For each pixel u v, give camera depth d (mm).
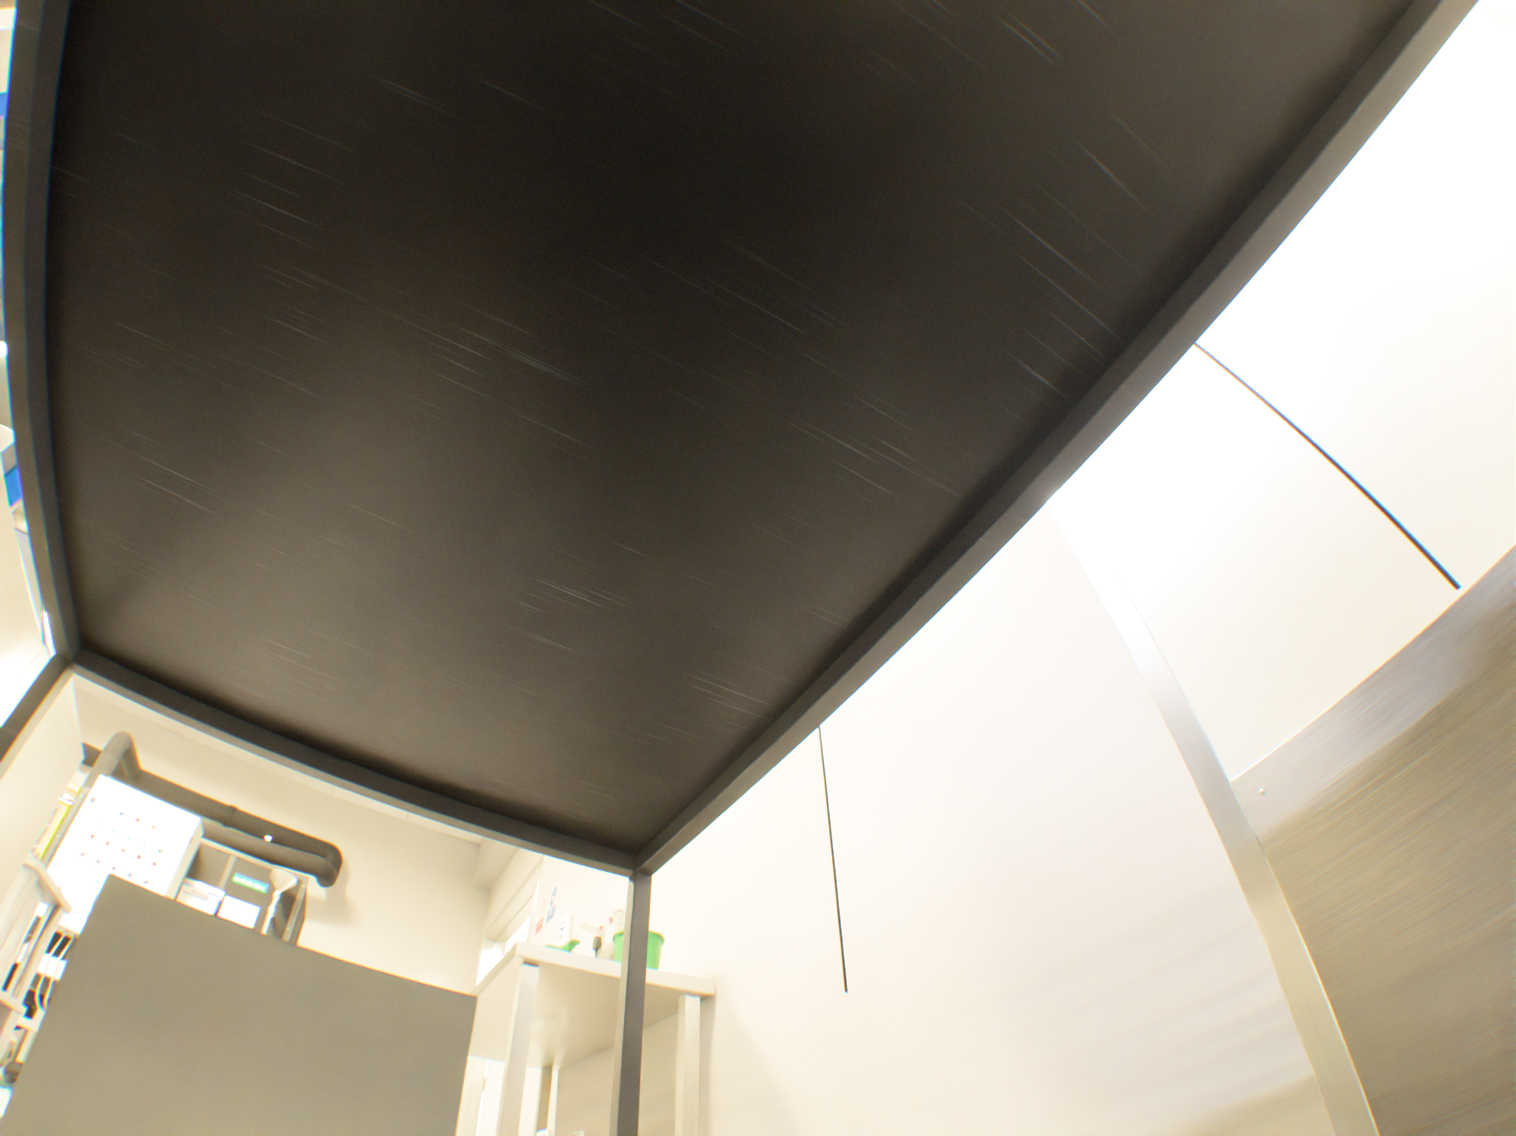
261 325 564
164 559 740
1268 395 719
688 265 560
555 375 620
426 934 4375
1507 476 436
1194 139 479
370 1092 352
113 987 299
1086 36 433
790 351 613
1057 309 586
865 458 687
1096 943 786
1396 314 577
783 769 1714
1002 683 1154
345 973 397
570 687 897
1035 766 1014
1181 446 827
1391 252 593
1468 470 473
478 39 431
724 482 702
